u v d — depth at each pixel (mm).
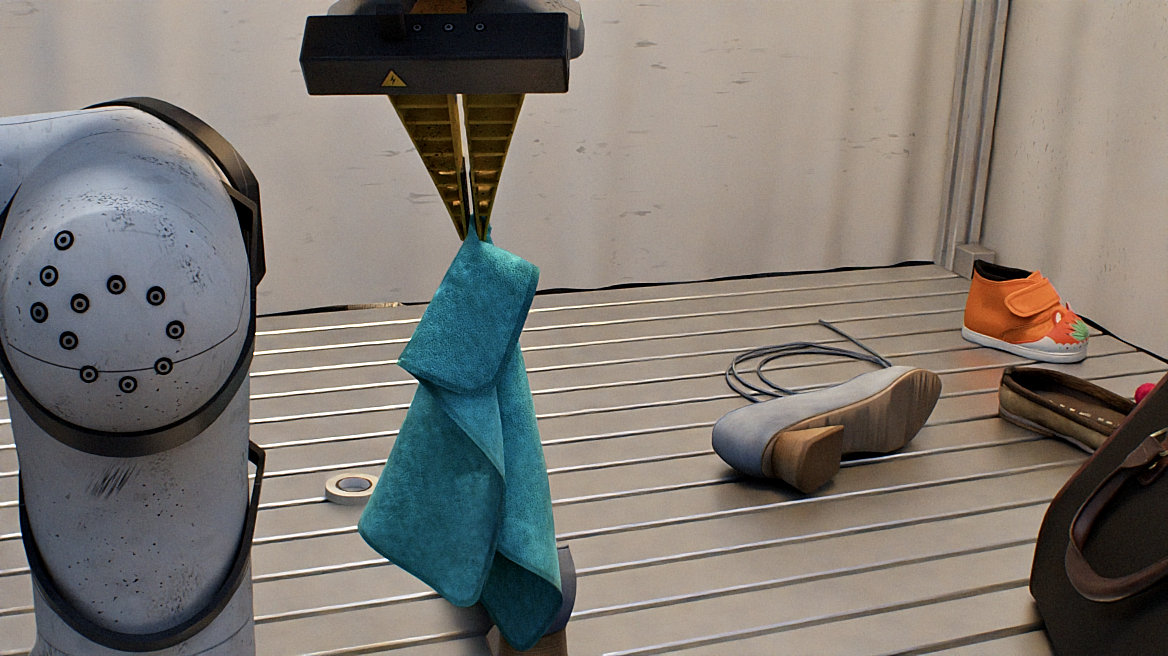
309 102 1628
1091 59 1744
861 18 1849
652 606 1116
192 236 610
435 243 1730
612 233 1815
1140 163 1685
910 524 1265
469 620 1076
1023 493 1322
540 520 894
